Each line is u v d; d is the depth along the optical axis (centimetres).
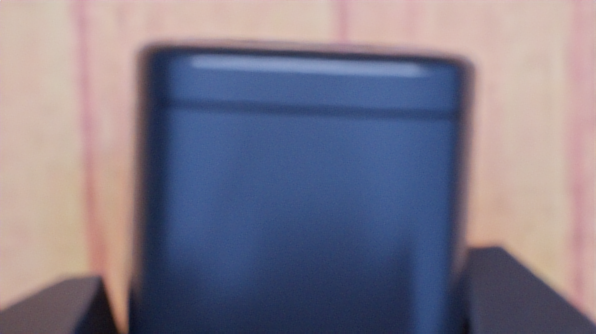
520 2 16.7
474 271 12.1
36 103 16.9
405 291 11.0
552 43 16.8
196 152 10.9
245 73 10.7
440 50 11.3
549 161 16.9
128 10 16.8
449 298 11.2
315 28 16.8
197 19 16.8
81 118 16.9
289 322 11.0
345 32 16.8
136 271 11.3
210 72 10.8
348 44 13.2
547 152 16.9
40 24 16.8
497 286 11.9
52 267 17.1
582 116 16.9
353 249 10.9
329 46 10.9
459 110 11.0
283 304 10.9
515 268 12.1
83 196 17.0
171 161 10.9
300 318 11.0
